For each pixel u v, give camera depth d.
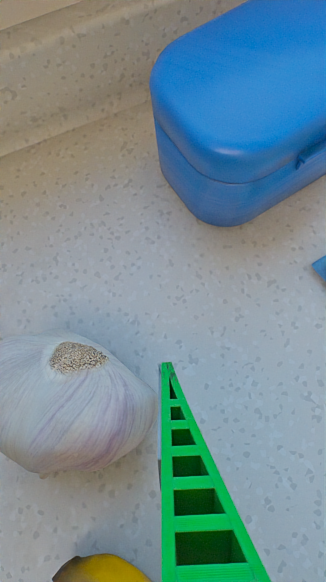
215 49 0.129
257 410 0.147
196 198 0.153
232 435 0.145
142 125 0.197
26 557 0.136
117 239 0.176
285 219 0.173
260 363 0.153
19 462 0.110
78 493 0.142
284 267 0.166
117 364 0.133
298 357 0.152
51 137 0.199
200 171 0.131
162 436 0.089
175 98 0.123
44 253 0.176
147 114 0.200
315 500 0.135
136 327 0.161
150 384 0.153
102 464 0.104
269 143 0.116
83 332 0.162
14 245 0.179
